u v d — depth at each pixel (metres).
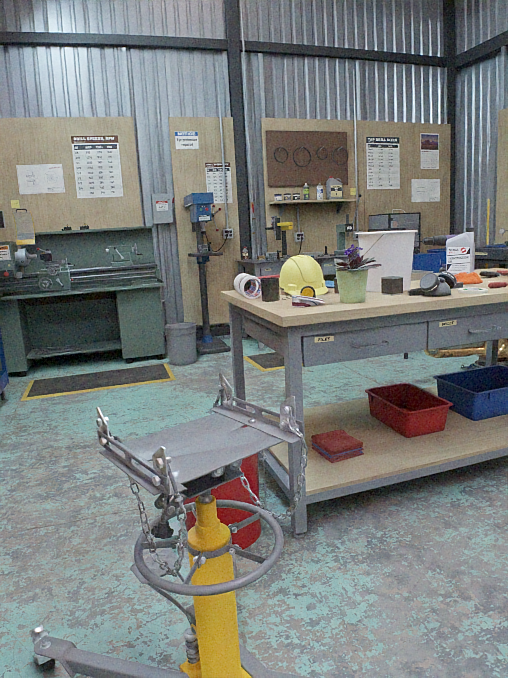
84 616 1.526
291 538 1.890
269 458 2.189
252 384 3.878
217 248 5.359
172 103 4.949
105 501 2.232
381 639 1.378
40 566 1.781
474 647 1.321
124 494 2.288
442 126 5.924
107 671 1.211
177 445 1.032
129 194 4.975
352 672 1.275
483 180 5.854
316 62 5.400
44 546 1.904
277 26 5.183
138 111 4.928
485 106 5.655
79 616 1.526
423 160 5.929
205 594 0.926
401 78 5.757
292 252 5.633
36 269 4.768
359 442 2.133
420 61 5.692
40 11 4.479
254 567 1.732
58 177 4.740
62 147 4.700
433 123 5.879
